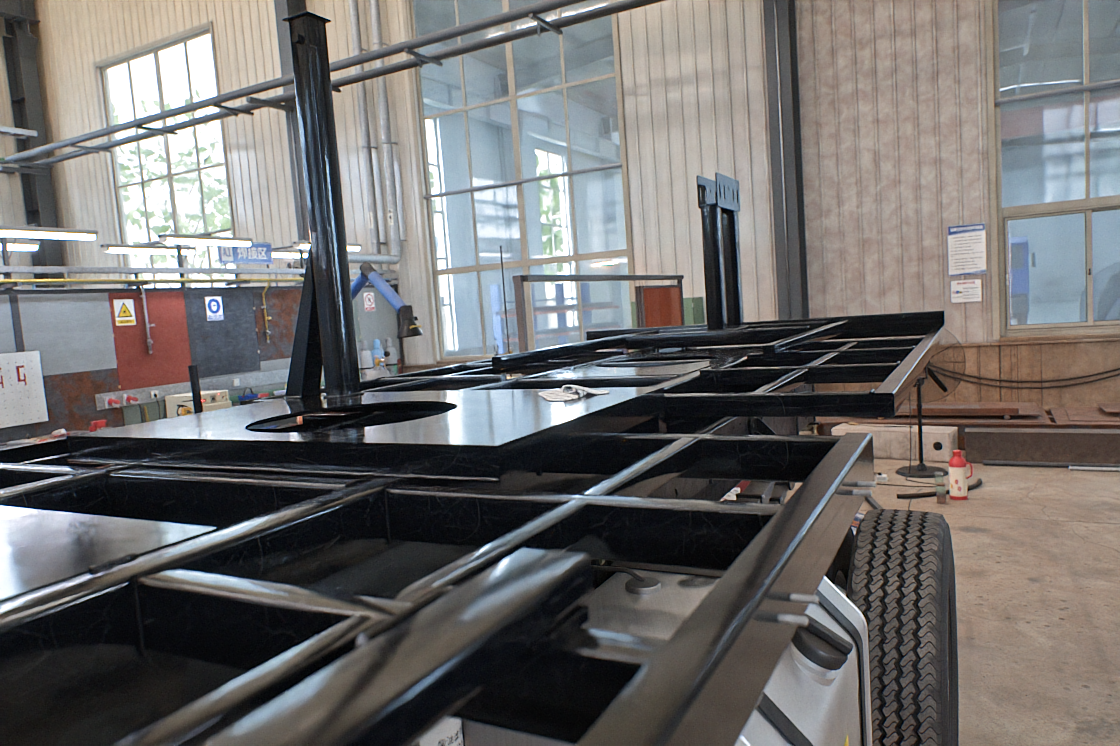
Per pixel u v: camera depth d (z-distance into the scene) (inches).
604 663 25.88
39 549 43.72
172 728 23.19
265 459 63.05
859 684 67.26
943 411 332.81
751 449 62.58
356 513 51.14
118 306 361.11
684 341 178.41
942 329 169.77
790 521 38.49
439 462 54.74
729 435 64.43
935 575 90.57
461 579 34.95
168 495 64.44
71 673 35.06
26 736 33.37
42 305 331.99
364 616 30.87
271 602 33.39
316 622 32.12
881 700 86.69
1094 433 280.97
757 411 81.45
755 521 41.49
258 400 117.03
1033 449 290.69
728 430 125.82
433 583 34.09
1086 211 350.06
